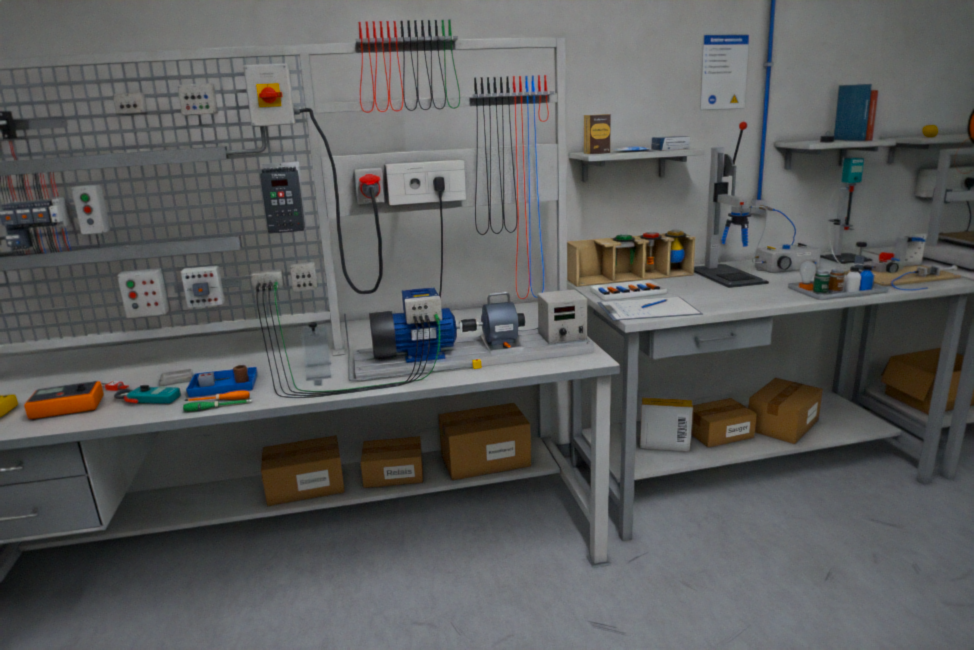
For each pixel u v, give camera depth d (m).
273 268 2.246
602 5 2.580
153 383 2.154
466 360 2.158
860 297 2.385
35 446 1.870
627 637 2.071
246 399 1.999
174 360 2.357
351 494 2.607
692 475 2.961
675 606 2.190
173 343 2.542
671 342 2.294
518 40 2.185
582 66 2.636
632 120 2.746
